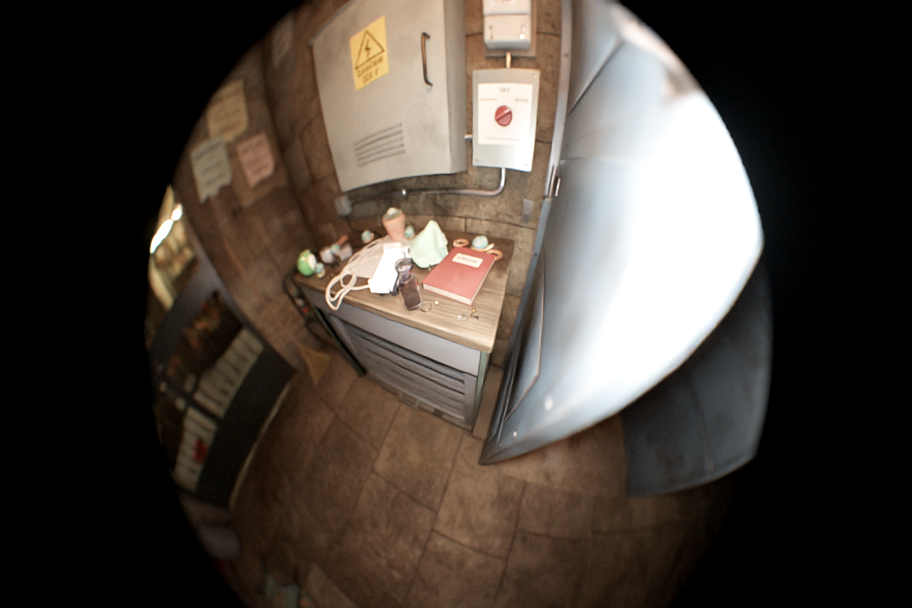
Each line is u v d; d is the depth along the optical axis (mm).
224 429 479
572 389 104
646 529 398
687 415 363
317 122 436
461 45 199
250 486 543
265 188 570
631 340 54
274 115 350
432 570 533
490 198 542
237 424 608
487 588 464
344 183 503
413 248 563
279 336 971
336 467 830
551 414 129
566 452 862
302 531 521
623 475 681
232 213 400
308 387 1168
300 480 723
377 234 732
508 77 222
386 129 339
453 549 607
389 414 1076
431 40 156
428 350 470
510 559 553
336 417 1038
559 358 154
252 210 536
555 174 369
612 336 70
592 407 92
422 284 426
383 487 796
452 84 251
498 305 388
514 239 614
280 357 1041
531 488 774
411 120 315
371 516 686
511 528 656
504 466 865
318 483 743
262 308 793
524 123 292
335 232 956
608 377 70
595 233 110
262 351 867
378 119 321
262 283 758
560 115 278
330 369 1286
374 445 945
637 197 52
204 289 334
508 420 360
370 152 400
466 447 950
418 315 378
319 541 520
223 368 1190
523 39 145
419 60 196
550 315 233
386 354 867
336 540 556
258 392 836
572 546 526
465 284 407
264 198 591
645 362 53
